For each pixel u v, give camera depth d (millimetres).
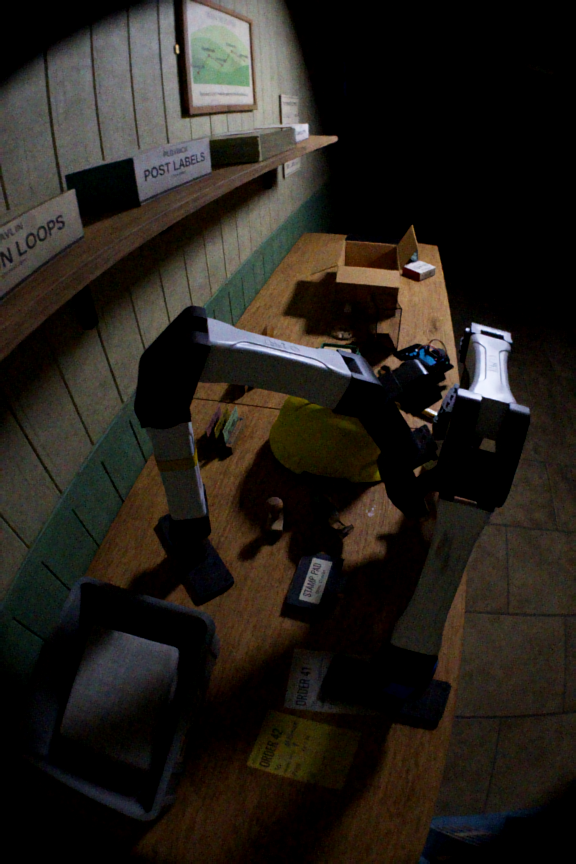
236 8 710
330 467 806
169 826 372
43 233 291
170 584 696
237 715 526
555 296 3437
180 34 556
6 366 474
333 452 782
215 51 712
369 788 426
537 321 3029
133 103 553
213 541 762
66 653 544
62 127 422
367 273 1218
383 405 537
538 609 1381
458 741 1052
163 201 446
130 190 427
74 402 644
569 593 1403
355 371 529
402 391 548
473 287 3450
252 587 693
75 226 335
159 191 467
